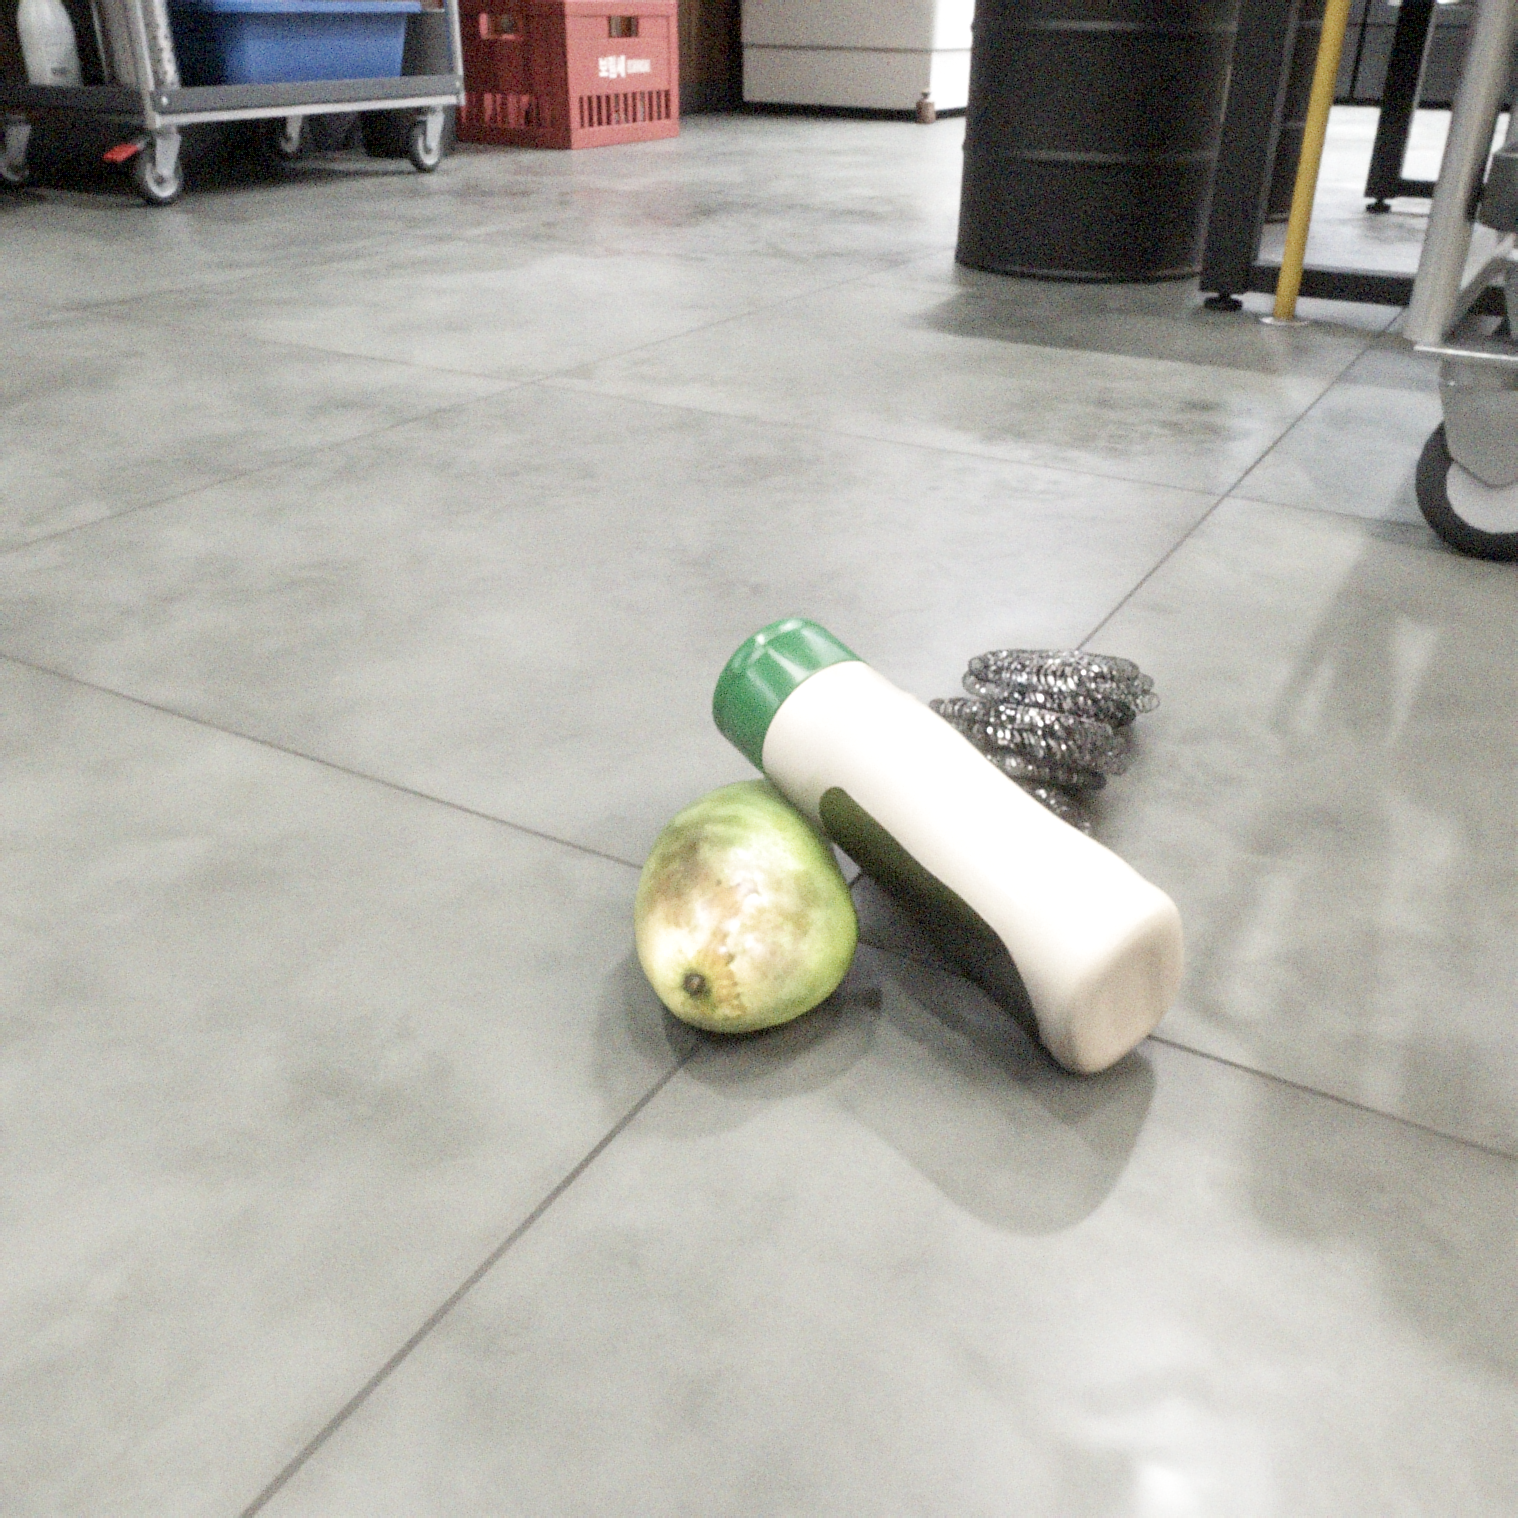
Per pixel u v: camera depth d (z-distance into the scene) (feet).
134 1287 1.216
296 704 2.216
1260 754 2.108
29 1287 1.215
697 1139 1.382
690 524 2.997
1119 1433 1.104
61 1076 1.451
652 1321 1.192
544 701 2.236
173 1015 1.540
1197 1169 1.355
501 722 2.170
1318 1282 1.237
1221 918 1.728
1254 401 3.988
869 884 1.785
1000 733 1.814
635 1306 1.205
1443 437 2.801
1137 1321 1.198
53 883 1.764
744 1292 1.220
